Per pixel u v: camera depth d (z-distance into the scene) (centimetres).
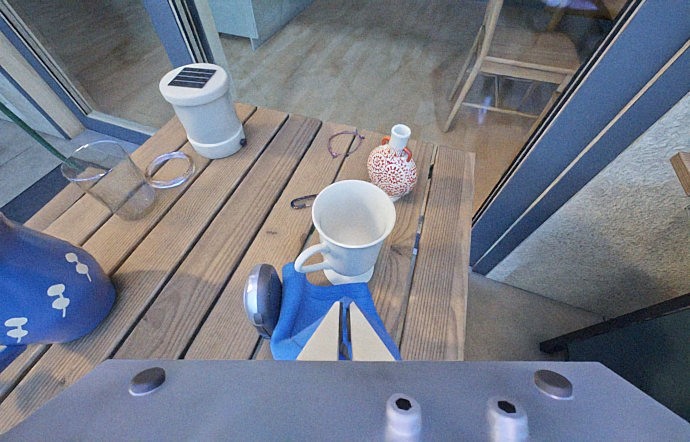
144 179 46.0
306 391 5.4
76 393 5.5
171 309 33.2
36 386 28.6
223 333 31.6
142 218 41.1
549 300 105.9
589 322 101.1
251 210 42.0
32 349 30.6
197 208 42.2
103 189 44.5
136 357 30.1
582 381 5.6
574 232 78.7
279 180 45.6
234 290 34.6
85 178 81.2
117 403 5.2
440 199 43.2
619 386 5.4
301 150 50.0
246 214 41.5
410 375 5.8
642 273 81.0
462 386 5.5
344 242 35.4
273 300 25.4
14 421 26.8
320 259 37.1
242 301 33.8
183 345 30.9
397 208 42.2
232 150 48.6
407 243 38.6
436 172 46.7
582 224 75.6
